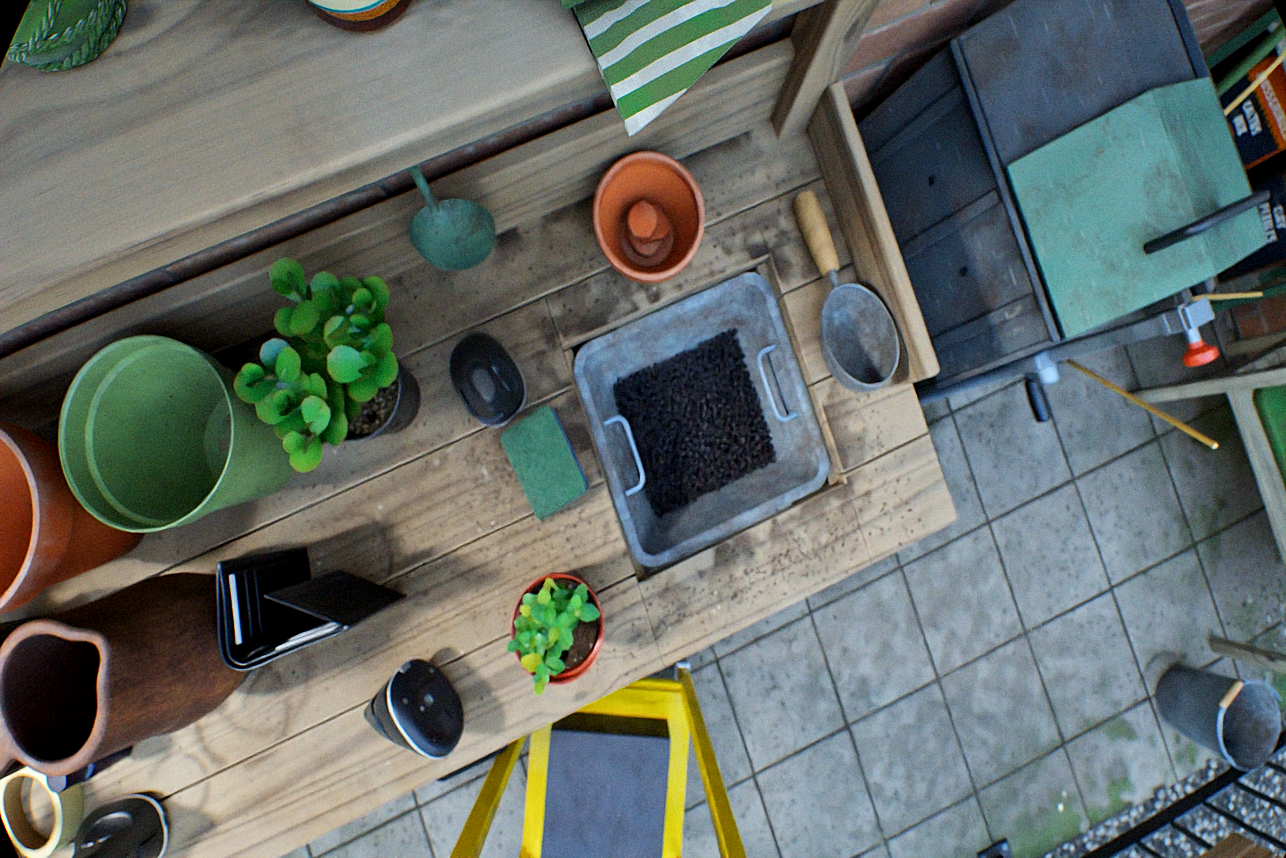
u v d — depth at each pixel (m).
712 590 0.597
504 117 0.216
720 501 0.669
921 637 1.505
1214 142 0.609
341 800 0.563
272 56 0.203
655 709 1.234
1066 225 0.599
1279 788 1.553
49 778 0.483
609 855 1.115
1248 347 1.539
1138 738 1.529
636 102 0.207
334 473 0.579
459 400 0.591
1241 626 1.564
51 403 0.536
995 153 0.624
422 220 0.446
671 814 1.225
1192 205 0.569
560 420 0.596
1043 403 0.921
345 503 0.578
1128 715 1.530
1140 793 1.522
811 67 0.515
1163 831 1.524
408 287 0.593
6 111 0.196
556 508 0.560
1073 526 1.546
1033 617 1.526
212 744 0.559
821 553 0.607
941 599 1.513
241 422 0.462
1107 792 1.514
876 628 1.498
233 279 0.485
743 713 1.465
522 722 0.578
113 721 0.395
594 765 1.122
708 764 0.904
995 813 1.494
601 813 1.118
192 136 0.200
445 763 0.571
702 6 0.208
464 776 1.413
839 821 1.467
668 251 0.605
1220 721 1.339
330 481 0.578
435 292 0.594
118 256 0.198
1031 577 1.531
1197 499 1.575
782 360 0.641
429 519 0.582
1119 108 0.581
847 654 1.490
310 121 0.203
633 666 0.588
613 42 0.206
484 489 0.587
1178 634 1.551
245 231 0.213
